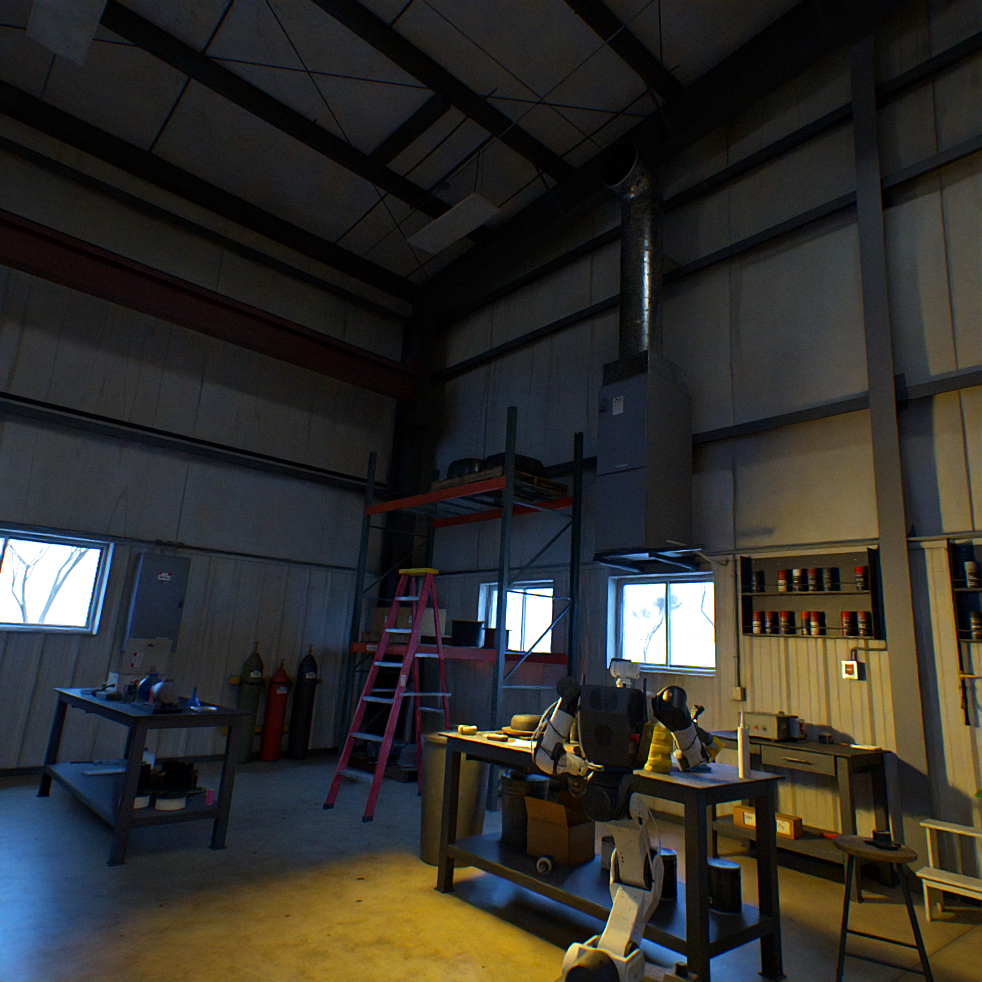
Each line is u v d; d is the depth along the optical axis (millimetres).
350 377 8741
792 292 6368
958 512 5064
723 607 6131
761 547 6119
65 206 7707
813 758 4670
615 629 7089
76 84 7311
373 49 6916
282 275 9380
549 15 6570
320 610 8949
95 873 4061
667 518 6194
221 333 7707
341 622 9128
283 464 9037
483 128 7842
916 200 5734
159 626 7422
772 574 5834
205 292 7612
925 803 4666
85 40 5791
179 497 8080
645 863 2759
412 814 5812
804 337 6191
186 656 7782
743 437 6483
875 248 5640
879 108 6135
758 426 6200
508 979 3004
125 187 8150
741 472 6392
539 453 8518
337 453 9574
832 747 4868
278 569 8638
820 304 6139
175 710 4666
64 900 3647
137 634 7271
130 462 7777
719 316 6923
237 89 7239
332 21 6641
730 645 6014
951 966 3491
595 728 2676
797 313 6286
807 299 6242
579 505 7442
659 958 3311
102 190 7845
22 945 3127
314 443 9346
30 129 7591
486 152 8167
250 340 8002
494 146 8087
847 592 5235
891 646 4985
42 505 7165
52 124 7577
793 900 4273
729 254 6801
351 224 9383
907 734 4813
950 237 5479
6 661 6703
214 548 8289
